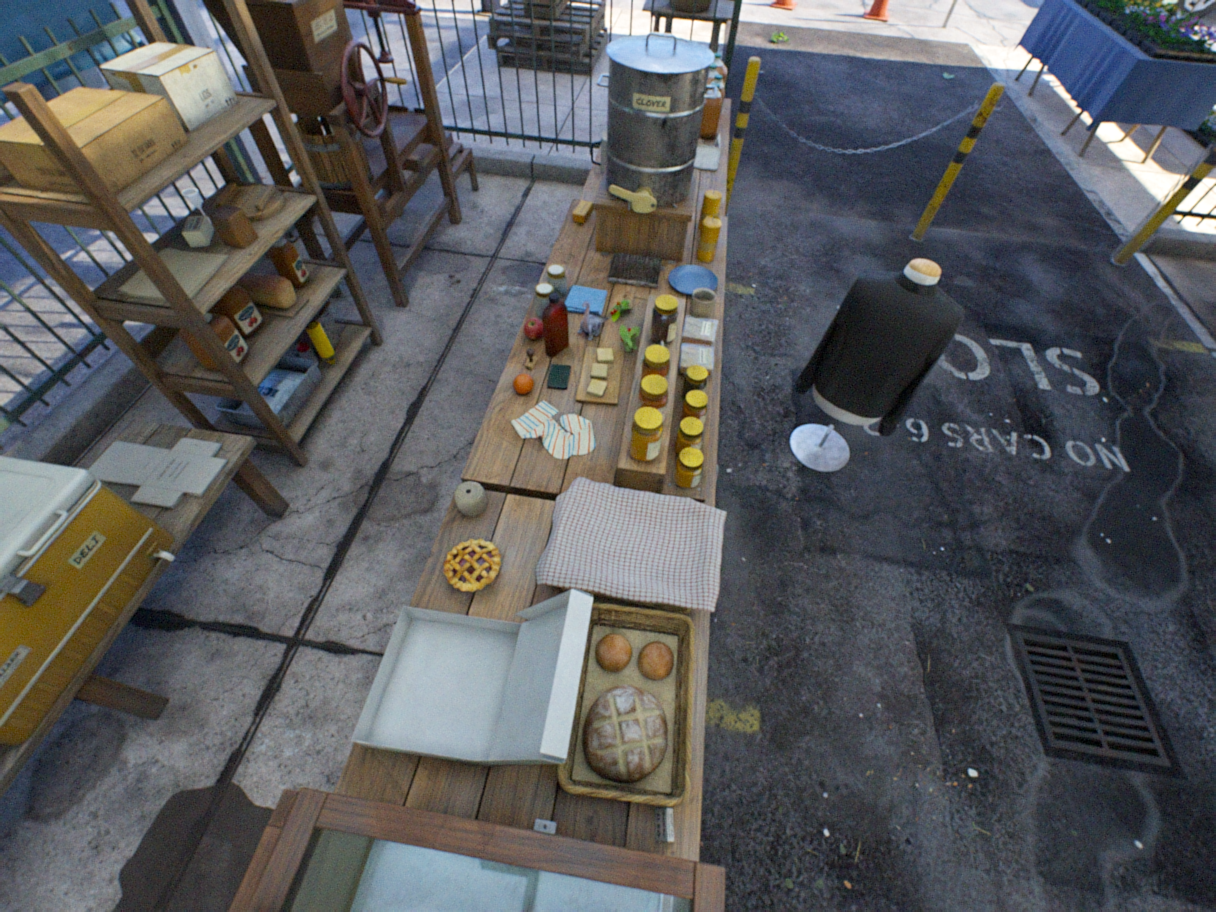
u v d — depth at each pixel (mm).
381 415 2645
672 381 1517
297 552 2185
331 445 2520
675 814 988
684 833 971
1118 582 2271
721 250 2130
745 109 3343
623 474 1350
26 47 2076
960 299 3451
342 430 2577
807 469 2561
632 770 963
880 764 1814
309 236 2849
